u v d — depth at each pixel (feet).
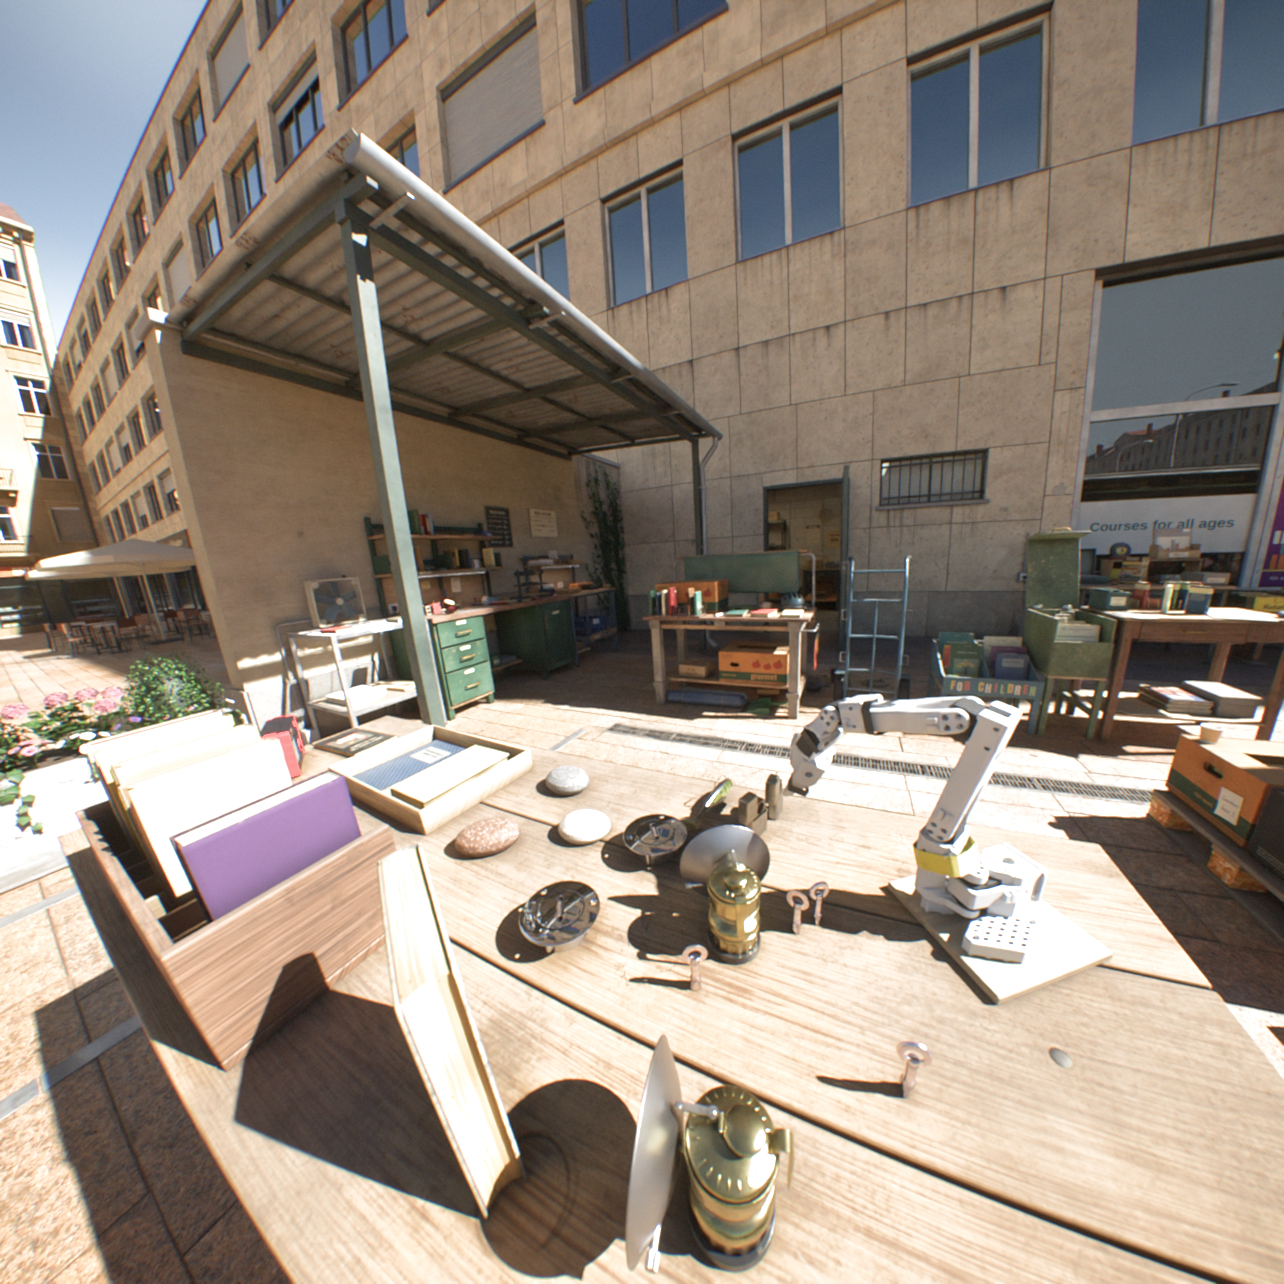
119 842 1.596
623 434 15.212
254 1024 1.018
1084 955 1.126
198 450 7.066
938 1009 1.065
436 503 11.937
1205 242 10.559
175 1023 1.072
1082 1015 0.994
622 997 1.177
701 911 1.484
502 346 8.371
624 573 22.467
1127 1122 0.767
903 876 1.566
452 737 3.030
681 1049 1.027
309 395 8.679
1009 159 12.344
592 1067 0.992
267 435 8.046
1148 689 7.313
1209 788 4.183
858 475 16.608
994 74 11.850
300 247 4.783
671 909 1.502
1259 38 9.094
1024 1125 0.794
